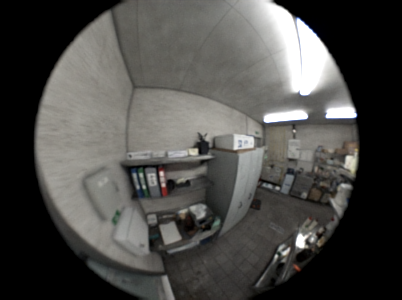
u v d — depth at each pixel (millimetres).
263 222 745
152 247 247
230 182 675
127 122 588
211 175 988
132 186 602
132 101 581
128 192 479
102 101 185
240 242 523
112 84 213
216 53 291
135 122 632
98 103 158
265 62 217
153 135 737
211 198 973
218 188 843
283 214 610
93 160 162
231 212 691
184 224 606
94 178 125
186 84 707
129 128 606
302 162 953
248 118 1616
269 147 2304
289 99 463
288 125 1458
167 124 798
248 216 1090
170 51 263
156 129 747
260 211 1089
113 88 241
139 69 347
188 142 927
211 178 987
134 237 155
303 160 920
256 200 1521
